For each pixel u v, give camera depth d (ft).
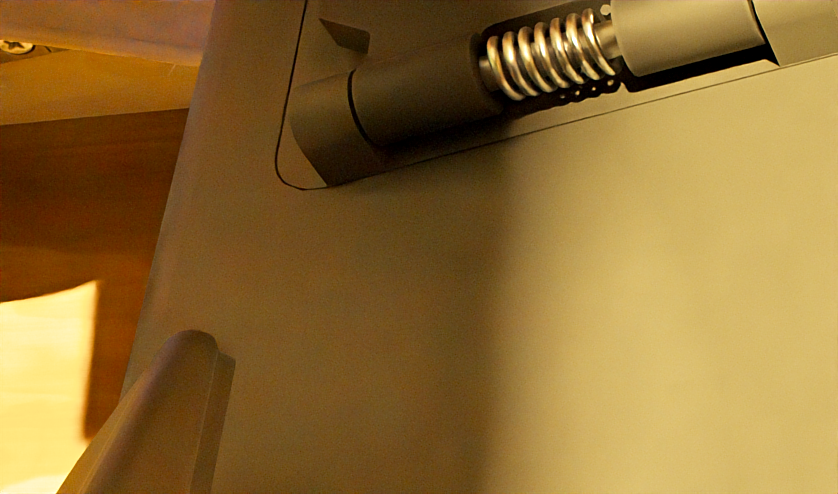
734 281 0.268
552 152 0.305
